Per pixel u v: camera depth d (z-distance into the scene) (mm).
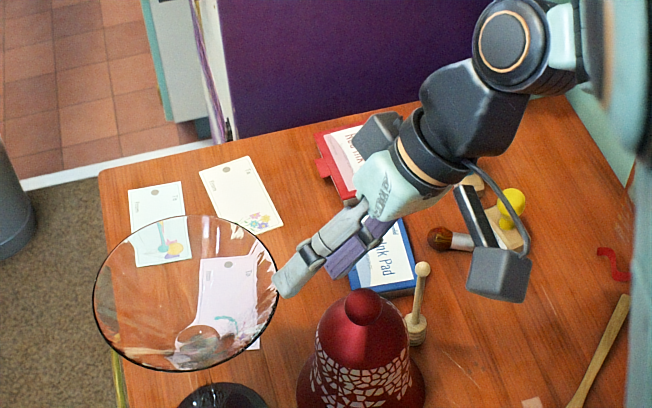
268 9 898
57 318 1860
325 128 933
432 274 793
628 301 739
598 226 810
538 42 396
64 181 2134
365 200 486
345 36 947
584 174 856
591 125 881
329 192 871
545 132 900
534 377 709
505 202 431
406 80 1015
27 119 2303
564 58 390
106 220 874
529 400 695
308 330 765
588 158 870
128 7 2601
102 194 899
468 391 707
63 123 2279
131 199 886
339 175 863
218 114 1299
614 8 164
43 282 1930
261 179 891
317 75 980
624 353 713
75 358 1787
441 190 474
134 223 864
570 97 918
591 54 180
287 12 906
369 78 1000
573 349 722
